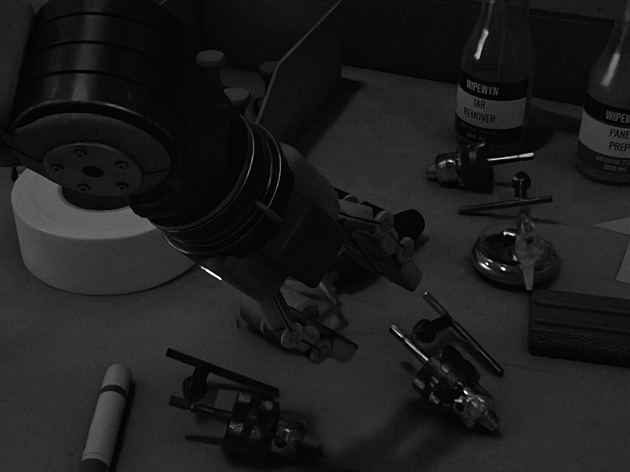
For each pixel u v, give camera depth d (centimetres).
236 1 106.2
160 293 77.6
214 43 109.9
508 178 92.2
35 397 68.0
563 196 89.6
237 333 73.6
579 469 62.8
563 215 87.0
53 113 36.8
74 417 66.4
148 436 65.0
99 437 62.4
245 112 102.0
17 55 38.0
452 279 79.3
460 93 94.5
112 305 76.3
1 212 87.0
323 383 69.2
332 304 76.6
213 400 67.8
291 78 92.3
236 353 71.8
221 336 73.4
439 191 90.2
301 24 104.7
